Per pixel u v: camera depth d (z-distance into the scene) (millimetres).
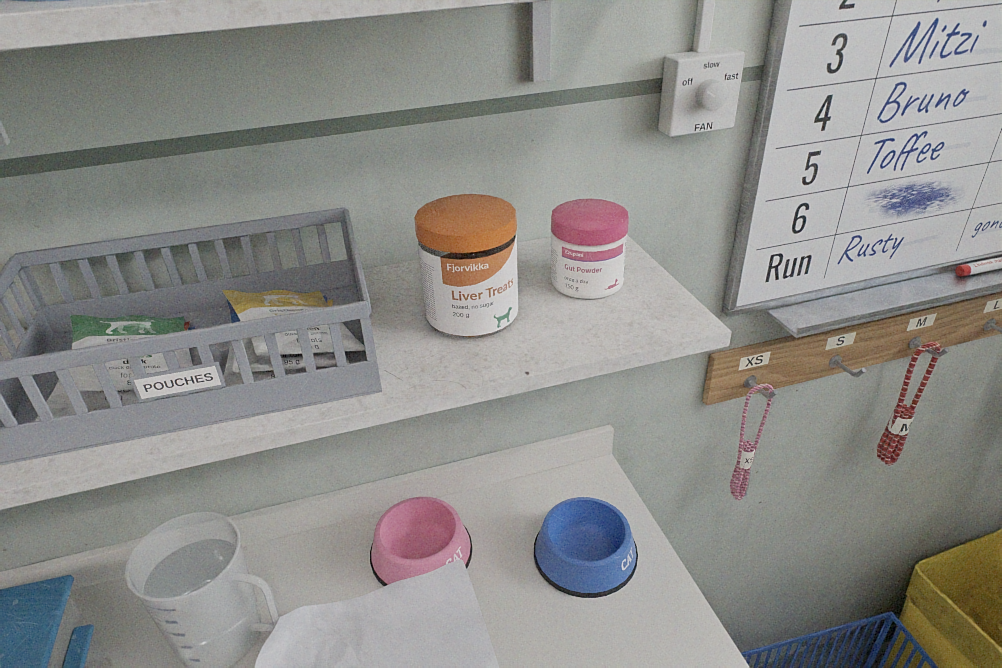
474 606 831
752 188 849
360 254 763
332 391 572
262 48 628
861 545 1447
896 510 1412
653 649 781
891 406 1212
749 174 845
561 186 791
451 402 589
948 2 797
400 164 722
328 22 632
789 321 943
